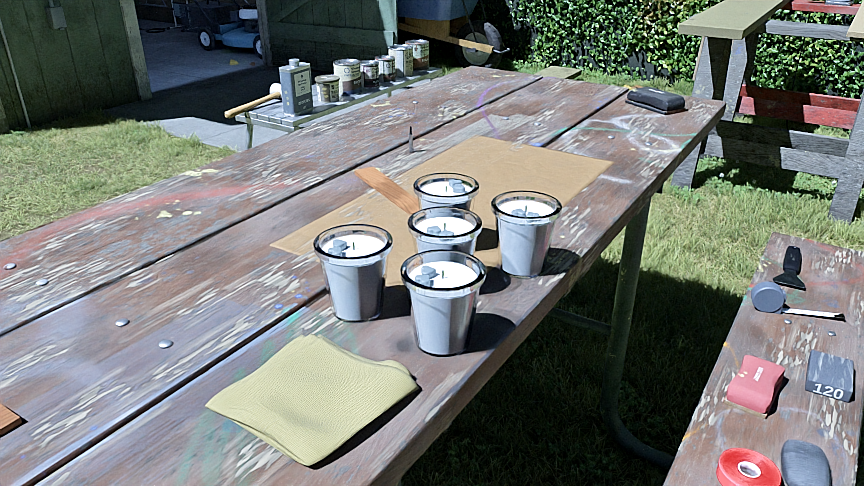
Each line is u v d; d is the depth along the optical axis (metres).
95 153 3.489
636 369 1.875
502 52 4.890
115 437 0.610
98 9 4.041
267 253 0.928
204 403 0.652
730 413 1.094
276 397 0.642
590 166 1.233
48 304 0.810
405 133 1.405
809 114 3.462
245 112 2.479
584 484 1.487
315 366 0.696
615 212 1.052
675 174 3.080
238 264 0.900
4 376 0.688
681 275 2.350
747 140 3.207
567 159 1.266
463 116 1.542
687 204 2.897
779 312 1.355
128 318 0.784
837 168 2.774
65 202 2.966
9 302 0.814
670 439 1.640
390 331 0.828
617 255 2.513
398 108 1.573
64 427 0.621
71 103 4.047
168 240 0.963
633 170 1.216
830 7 3.304
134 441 0.606
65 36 3.916
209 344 0.738
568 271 0.889
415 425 0.626
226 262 0.905
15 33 3.682
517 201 0.883
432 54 5.534
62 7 3.860
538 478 1.502
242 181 1.165
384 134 1.399
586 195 1.112
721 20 2.629
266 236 0.975
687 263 2.412
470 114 1.547
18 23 3.682
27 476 0.569
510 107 1.582
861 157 2.691
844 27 2.721
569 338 1.970
